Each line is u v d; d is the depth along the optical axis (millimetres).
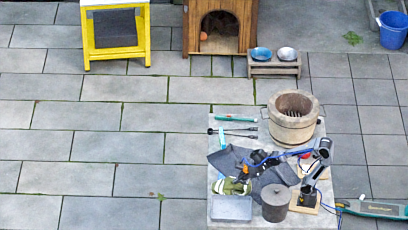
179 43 6889
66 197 5677
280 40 6946
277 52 6546
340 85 6557
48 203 5633
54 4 7252
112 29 6583
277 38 6965
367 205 5588
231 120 5201
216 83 6545
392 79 6631
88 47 6585
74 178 5803
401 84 6584
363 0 7387
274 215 4591
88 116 6250
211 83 6544
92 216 5563
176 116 6268
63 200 5661
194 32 6603
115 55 6547
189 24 6558
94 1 6257
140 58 6744
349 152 6035
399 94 6498
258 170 4637
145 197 5700
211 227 4623
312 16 7196
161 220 5551
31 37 6917
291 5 7303
